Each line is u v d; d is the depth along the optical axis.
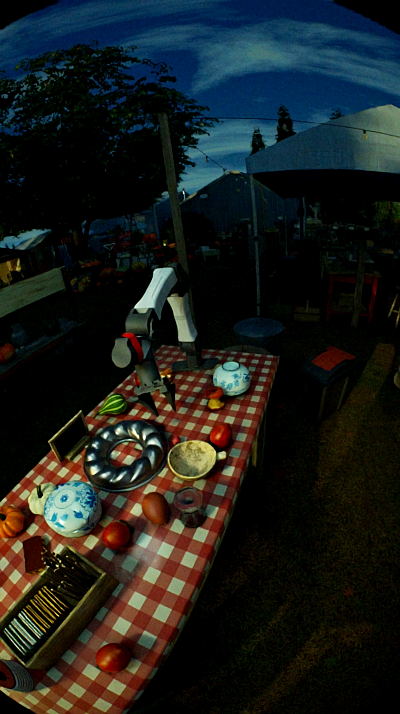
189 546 0.452
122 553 0.445
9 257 11.069
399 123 1.551
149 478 0.609
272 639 0.708
